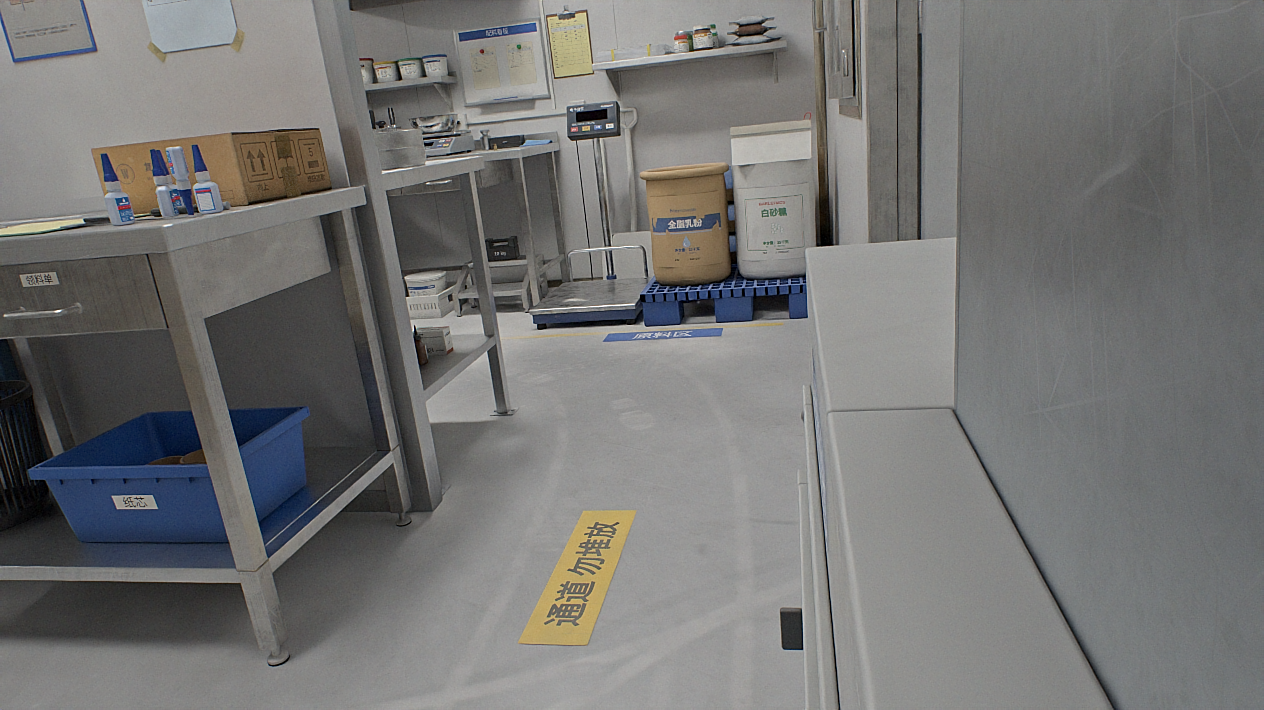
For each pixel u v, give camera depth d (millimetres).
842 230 3191
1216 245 93
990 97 193
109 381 2036
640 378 2829
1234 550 92
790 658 1323
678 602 1507
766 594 1503
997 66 186
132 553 1491
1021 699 133
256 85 1725
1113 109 121
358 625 1542
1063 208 145
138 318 1271
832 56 2780
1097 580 136
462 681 1352
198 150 1304
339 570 1751
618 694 1282
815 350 382
